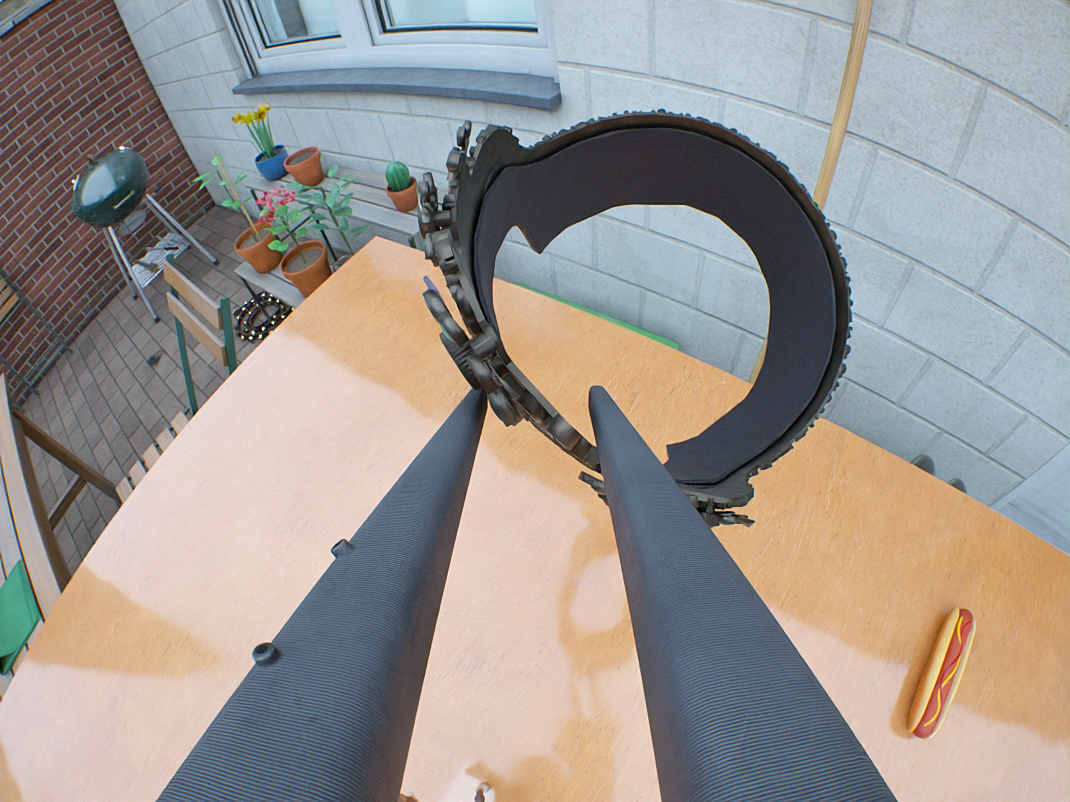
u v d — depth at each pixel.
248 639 0.476
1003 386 0.777
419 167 1.467
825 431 0.538
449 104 1.184
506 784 0.380
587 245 1.332
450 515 0.074
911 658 0.379
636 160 0.276
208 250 2.533
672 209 1.071
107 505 1.620
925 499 0.469
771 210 0.269
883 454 0.510
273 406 0.656
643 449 0.087
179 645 0.473
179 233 2.741
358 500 0.562
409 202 1.291
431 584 0.059
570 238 1.349
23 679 0.432
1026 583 0.381
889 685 0.370
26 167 1.597
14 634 0.582
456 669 0.448
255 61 1.560
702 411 0.575
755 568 0.466
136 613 0.498
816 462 0.519
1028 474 0.845
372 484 0.572
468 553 0.514
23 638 0.580
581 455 0.107
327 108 1.461
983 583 0.399
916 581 0.422
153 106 2.124
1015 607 0.371
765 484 0.514
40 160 1.658
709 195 0.297
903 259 0.781
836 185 0.773
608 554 0.497
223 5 1.293
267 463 0.605
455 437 0.093
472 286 0.160
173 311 1.044
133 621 0.491
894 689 0.367
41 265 1.949
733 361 1.326
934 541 0.441
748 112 0.775
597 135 0.246
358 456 0.595
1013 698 0.315
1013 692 0.319
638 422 0.577
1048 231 0.509
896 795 0.303
